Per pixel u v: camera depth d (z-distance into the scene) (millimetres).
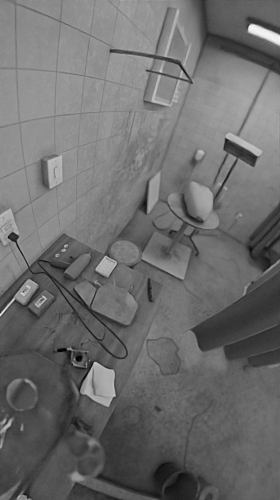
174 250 2295
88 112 600
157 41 625
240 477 718
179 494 596
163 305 1770
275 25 585
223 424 1051
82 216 1077
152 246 2250
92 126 681
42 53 280
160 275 2016
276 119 1467
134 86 756
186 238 2567
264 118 1538
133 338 674
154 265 2056
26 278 730
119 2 303
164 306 1765
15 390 299
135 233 2382
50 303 673
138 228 2463
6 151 390
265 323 760
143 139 1351
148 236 2401
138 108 954
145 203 2930
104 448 848
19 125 378
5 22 163
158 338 1529
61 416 311
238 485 672
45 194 655
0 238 489
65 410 326
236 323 961
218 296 1993
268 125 1568
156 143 1776
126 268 896
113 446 869
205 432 1001
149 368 1332
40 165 546
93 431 384
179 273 2058
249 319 865
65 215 883
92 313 700
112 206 1518
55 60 325
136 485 683
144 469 773
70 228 1004
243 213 2554
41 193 629
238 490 643
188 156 2378
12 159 424
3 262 591
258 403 1186
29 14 181
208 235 2765
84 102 543
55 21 234
